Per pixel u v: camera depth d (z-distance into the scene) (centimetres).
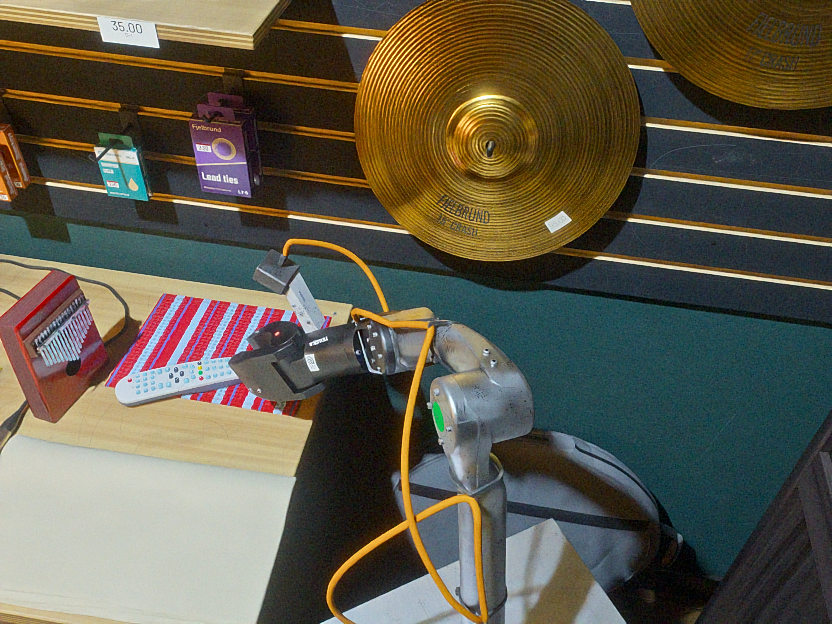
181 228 125.6
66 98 113.7
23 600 89.1
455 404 60.6
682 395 135.4
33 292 101.1
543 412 144.7
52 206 127.0
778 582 144.8
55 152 119.2
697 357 128.6
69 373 113.3
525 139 97.9
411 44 95.6
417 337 72.8
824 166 99.7
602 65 93.5
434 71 96.5
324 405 124.2
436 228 109.3
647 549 150.4
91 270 132.8
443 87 97.2
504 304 127.7
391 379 145.5
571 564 102.2
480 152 99.1
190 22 75.7
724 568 170.1
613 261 115.6
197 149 104.3
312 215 120.9
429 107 98.9
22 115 115.4
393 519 158.2
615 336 128.5
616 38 92.9
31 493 99.1
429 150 102.1
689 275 115.0
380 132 102.6
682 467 148.9
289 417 110.9
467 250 110.7
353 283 130.1
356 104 101.5
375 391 148.7
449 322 68.9
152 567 92.4
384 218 117.2
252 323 124.4
